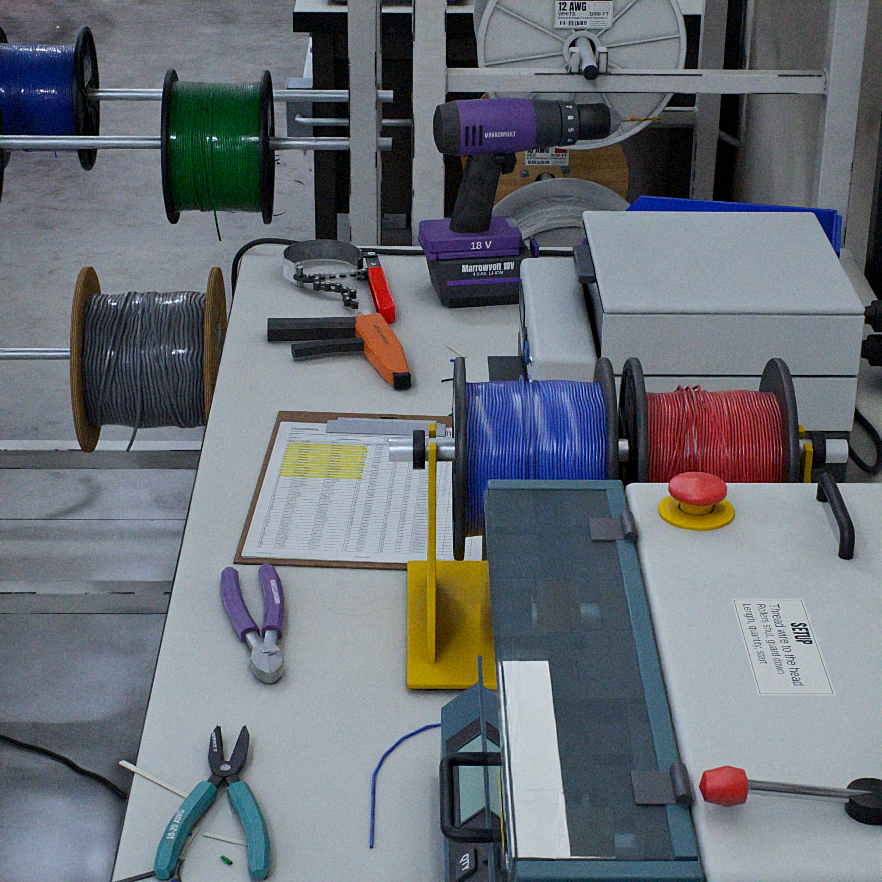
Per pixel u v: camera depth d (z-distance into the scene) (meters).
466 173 2.320
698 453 1.591
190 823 1.450
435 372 2.190
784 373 1.602
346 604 1.748
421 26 2.450
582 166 3.241
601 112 2.310
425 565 1.789
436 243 2.321
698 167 3.662
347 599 1.755
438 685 1.620
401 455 1.631
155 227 5.197
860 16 2.452
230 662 1.662
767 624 1.242
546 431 1.586
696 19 3.614
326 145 3.033
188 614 1.730
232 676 1.643
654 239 1.993
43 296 4.767
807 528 1.354
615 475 1.563
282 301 2.368
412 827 1.465
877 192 2.455
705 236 2.003
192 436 4.099
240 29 6.981
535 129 2.289
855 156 2.749
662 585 1.284
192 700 1.611
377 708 1.604
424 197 2.545
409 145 3.855
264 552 1.819
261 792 1.502
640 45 2.583
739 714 1.153
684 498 1.350
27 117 3.189
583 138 2.319
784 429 1.588
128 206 5.339
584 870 1.025
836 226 2.253
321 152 3.744
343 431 2.042
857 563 1.312
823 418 1.887
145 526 3.755
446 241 2.322
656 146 4.228
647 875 1.022
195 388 3.230
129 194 5.425
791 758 1.115
